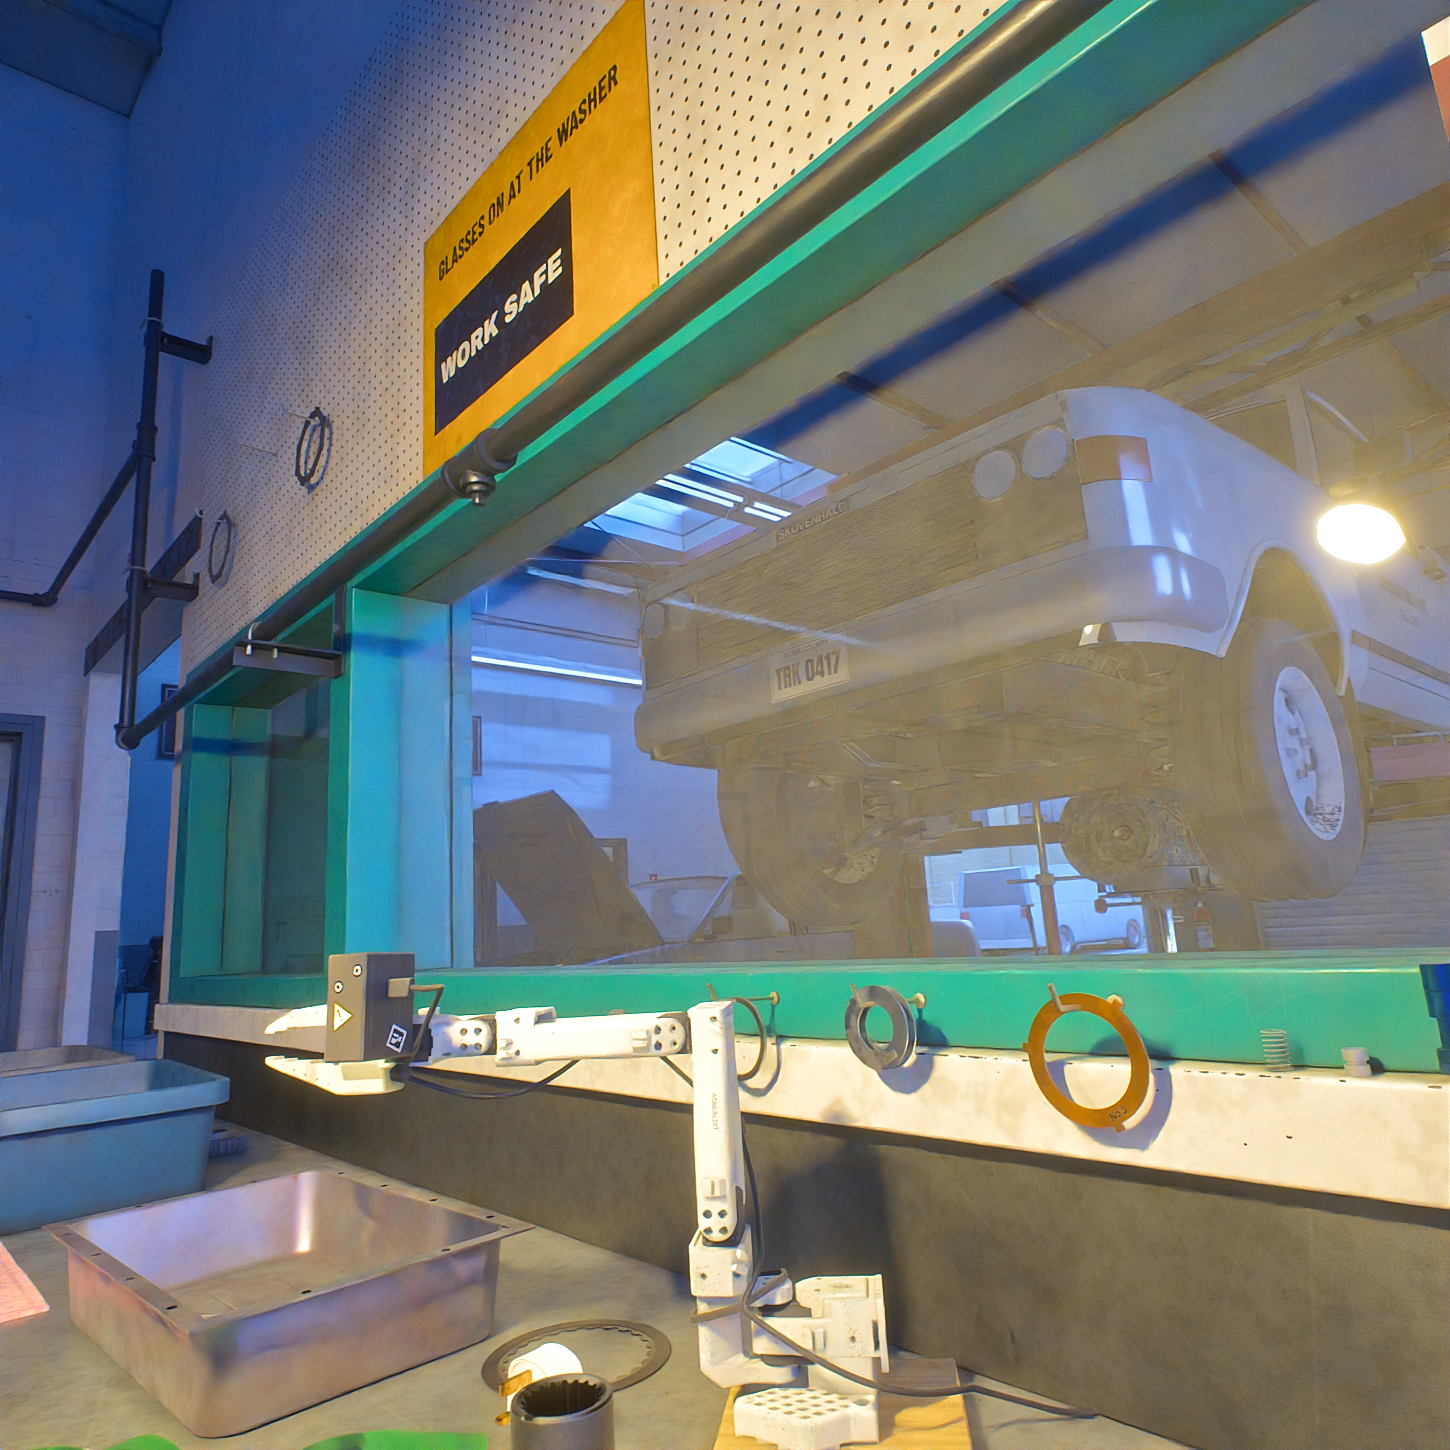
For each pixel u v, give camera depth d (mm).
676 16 1188
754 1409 595
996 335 6317
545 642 9665
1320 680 2833
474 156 1581
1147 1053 588
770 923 7069
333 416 1960
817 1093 801
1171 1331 603
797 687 2834
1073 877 3391
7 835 3560
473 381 1499
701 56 1141
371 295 1867
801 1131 840
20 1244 1178
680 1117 956
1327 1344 542
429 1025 673
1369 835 7894
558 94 1386
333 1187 1069
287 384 2208
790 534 3017
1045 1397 660
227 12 3040
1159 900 3936
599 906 6678
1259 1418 563
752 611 3131
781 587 3029
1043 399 2404
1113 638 2240
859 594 2802
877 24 932
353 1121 1514
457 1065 1245
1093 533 2274
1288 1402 553
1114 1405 624
